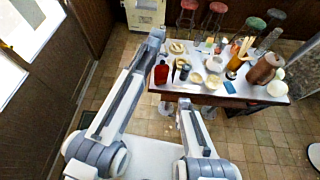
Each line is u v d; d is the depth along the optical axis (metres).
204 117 1.789
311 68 1.721
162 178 0.494
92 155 0.357
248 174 1.490
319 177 1.521
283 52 2.565
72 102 1.636
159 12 2.142
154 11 2.135
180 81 0.941
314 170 1.555
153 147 0.545
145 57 0.534
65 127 1.554
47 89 1.260
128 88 0.461
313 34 2.650
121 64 2.162
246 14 2.425
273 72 0.797
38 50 1.178
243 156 1.581
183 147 0.531
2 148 0.935
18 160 1.053
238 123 1.786
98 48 2.117
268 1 2.220
